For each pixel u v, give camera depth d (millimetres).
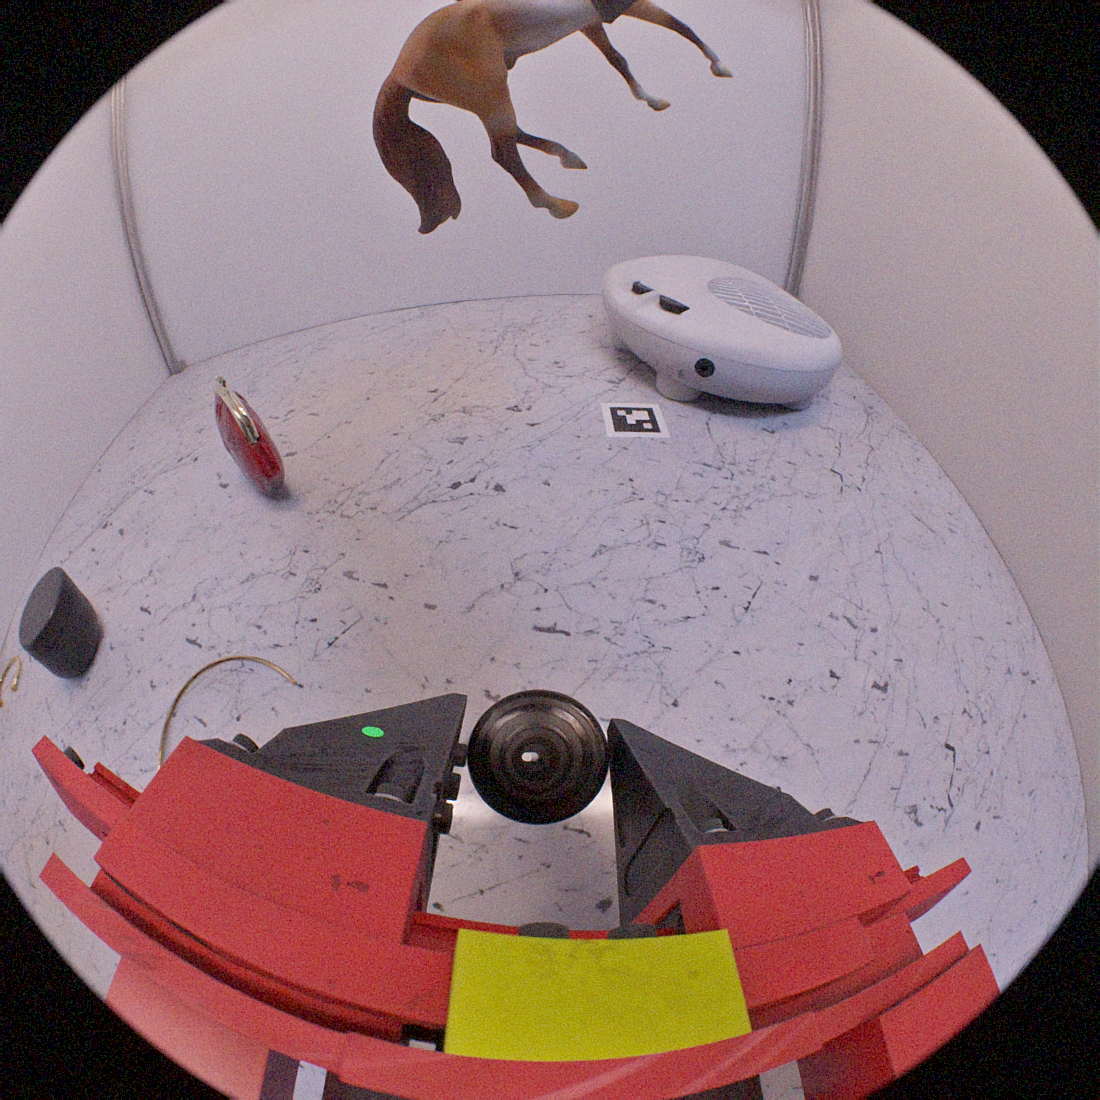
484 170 436
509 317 533
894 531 285
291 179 388
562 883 157
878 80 166
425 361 456
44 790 125
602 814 178
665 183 456
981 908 90
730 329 312
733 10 194
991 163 108
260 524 301
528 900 152
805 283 531
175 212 353
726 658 228
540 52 293
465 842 170
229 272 472
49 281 201
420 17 220
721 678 220
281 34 173
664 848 68
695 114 363
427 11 213
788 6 153
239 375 496
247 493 325
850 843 54
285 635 239
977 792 146
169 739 185
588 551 278
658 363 362
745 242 519
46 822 108
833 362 319
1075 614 160
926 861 130
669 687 219
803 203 438
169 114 200
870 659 219
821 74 245
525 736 102
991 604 232
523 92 345
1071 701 148
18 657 189
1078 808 90
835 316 484
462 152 411
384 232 488
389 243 503
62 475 328
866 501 307
